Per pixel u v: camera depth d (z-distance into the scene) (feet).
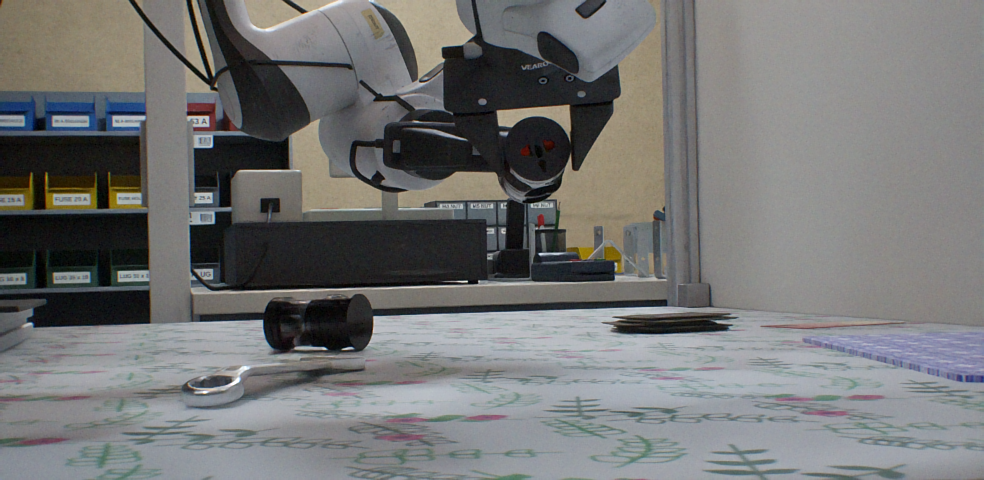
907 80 4.784
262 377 3.035
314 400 2.492
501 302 6.802
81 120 13.485
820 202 5.439
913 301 4.777
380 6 4.088
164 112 6.488
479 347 3.908
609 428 1.980
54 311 14.271
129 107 14.334
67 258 14.149
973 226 4.412
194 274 6.836
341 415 2.234
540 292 6.854
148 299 14.515
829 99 5.347
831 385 2.543
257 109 3.908
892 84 4.882
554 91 2.940
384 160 3.673
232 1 3.954
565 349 3.734
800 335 4.118
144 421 2.214
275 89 3.890
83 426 2.164
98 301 14.385
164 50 6.491
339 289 6.601
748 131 6.094
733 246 6.283
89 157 14.375
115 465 1.724
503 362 3.311
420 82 3.994
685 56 6.680
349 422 2.132
